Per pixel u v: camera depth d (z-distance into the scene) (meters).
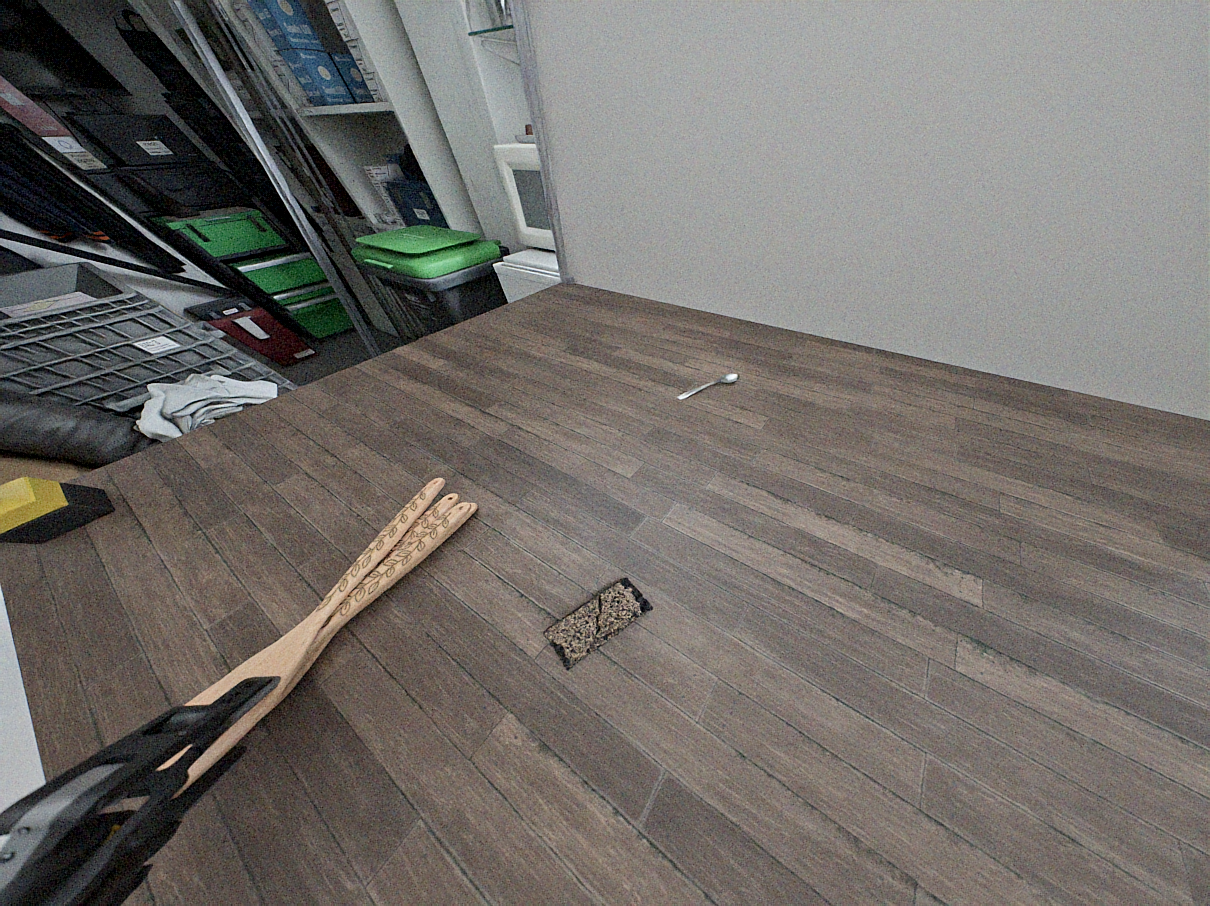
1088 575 0.263
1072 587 0.257
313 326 2.024
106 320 0.886
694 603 0.254
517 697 0.215
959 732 0.199
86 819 0.102
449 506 0.294
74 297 0.946
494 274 1.135
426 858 0.168
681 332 0.571
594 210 0.570
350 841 0.173
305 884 0.163
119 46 1.306
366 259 1.023
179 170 1.478
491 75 0.770
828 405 0.422
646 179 0.483
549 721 0.206
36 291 1.081
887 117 0.321
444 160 1.056
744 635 0.238
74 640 0.244
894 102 0.311
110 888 0.119
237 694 0.172
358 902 0.159
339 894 0.161
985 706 0.207
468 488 0.337
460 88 0.803
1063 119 0.274
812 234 0.435
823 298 0.498
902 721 0.203
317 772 0.191
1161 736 0.196
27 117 1.177
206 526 0.311
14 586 0.273
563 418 0.413
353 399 0.450
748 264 0.512
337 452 0.378
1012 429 0.384
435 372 0.495
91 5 1.224
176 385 0.948
